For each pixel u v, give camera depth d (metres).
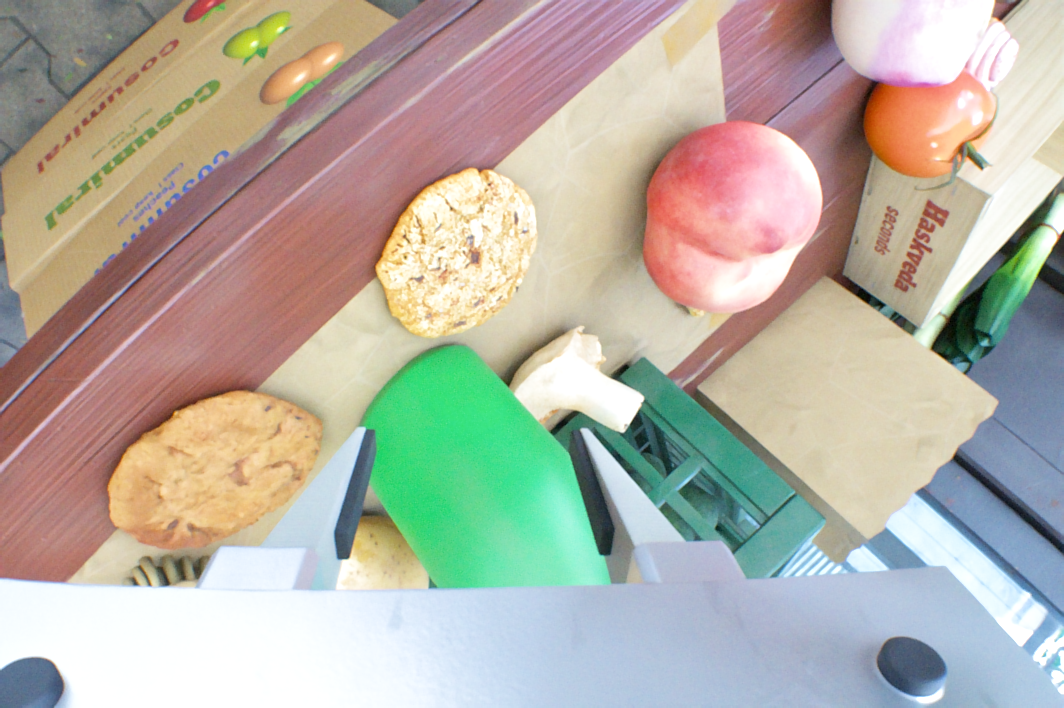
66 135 0.718
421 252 0.229
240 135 0.563
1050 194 0.694
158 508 0.226
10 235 0.639
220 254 0.190
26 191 0.694
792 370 0.552
